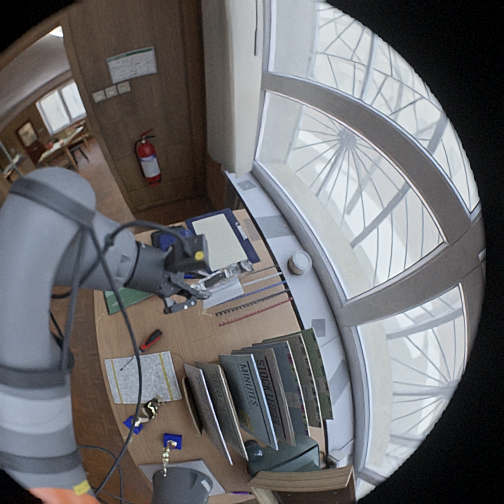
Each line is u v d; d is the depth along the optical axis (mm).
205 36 215
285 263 636
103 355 496
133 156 1190
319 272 587
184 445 332
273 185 764
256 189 848
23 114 1533
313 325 511
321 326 504
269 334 516
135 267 210
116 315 570
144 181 1465
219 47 233
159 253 243
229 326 540
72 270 147
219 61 293
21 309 66
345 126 248
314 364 293
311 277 600
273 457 225
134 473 511
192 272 321
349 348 414
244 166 671
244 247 676
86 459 494
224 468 263
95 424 769
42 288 85
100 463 509
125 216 1773
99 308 583
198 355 500
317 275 607
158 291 247
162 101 827
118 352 504
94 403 880
